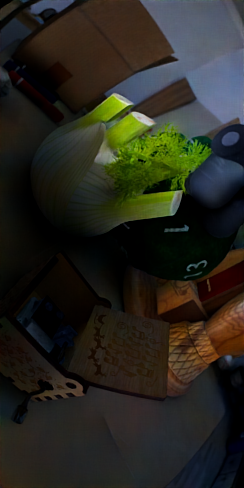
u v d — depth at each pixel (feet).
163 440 0.593
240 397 11.532
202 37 6.027
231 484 3.885
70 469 0.313
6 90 0.700
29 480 0.237
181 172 0.492
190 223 0.666
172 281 0.992
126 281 0.913
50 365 0.304
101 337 0.414
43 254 0.618
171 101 6.458
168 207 0.549
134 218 0.606
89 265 0.790
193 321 0.918
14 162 0.689
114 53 1.265
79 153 0.526
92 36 1.121
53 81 1.343
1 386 0.329
